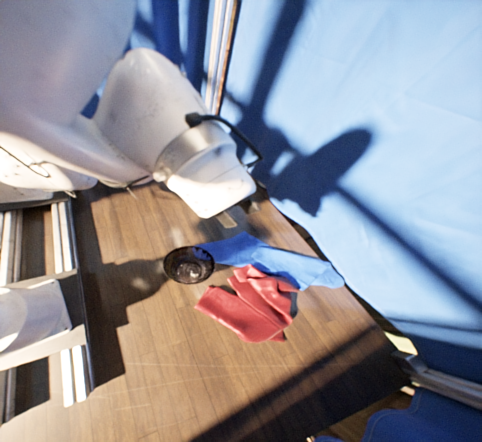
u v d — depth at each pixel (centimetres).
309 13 25.8
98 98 46.3
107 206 44.2
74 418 24.4
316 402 26.7
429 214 22.5
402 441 22.1
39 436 23.4
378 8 20.1
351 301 35.0
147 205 45.0
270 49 32.6
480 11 14.5
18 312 21.5
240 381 27.5
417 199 23.3
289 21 28.4
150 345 29.3
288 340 30.8
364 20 21.3
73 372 25.1
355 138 25.6
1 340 20.0
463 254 20.9
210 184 13.2
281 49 31.3
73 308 28.5
